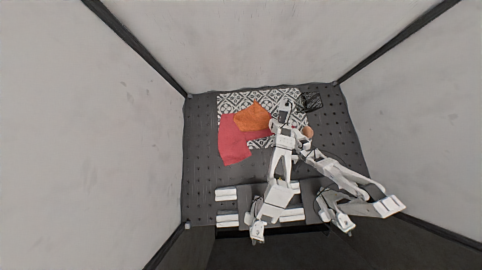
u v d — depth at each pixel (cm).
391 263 58.1
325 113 54.8
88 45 20.8
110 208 21.7
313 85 58.6
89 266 18.1
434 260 43.9
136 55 30.8
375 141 44.6
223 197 43.4
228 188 45.0
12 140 12.6
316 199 41.7
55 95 16.1
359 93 49.5
